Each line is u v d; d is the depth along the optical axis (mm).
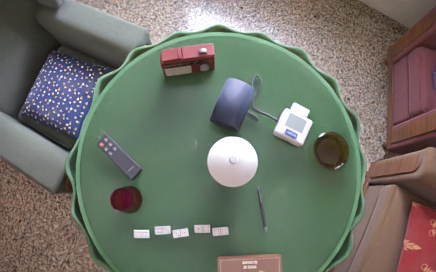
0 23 1008
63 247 1552
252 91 882
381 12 1788
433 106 1294
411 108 1376
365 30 1841
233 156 778
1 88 1157
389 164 1339
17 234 1556
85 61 1247
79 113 1172
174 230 860
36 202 1596
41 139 1090
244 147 820
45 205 1594
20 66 1208
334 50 1803
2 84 1153
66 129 1166
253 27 1821
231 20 1828
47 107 1163
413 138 1326
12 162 1021
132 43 1110
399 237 1175
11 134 1038
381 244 1170
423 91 1313
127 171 878
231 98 854
